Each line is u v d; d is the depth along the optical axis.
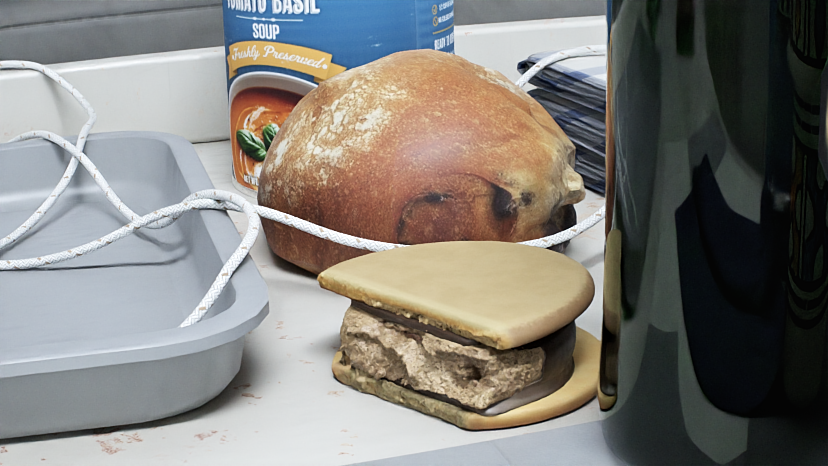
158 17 0.638
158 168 0.494
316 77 0.479
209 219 0.393
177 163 0.460
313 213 0.406
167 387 0.315
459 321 0.314
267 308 0.329
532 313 0.312
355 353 0.336
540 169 0.401
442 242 0.366
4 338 0.367
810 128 0.252
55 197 0.469
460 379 0.318
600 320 0.379
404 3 0.479
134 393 0.313
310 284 0.415
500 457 0.301
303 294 0.406
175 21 0.641
